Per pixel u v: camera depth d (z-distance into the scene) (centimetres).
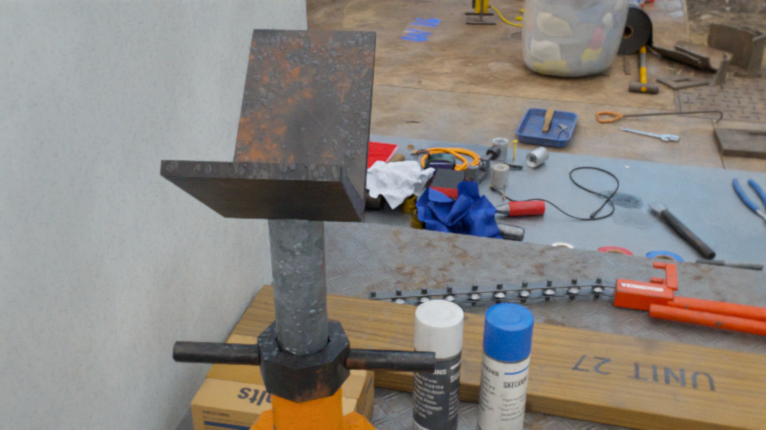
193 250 122.9
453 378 111.6
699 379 127.9
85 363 97.6
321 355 51.9
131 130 101.6
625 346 135.0
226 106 128.4
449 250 168.6
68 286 92.3
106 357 102.1
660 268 155.5
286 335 51.5
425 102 477.0
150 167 107.3
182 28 111.4
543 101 478.4
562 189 205.5
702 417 120.6
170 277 116.6
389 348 134.6
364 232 174.9
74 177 91.0
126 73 99.0
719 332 144.6
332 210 43.7
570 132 426.4
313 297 50.1
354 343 135.7
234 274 139.7
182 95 113.7
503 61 540.9
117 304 103.2
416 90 494.1
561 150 419.0
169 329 118.2
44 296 88.2
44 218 86.6
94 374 99.8
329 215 45.4
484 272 161.4
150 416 115.6
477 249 168.9
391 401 129.1
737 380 127.7
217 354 53.7
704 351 133.9
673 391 125.5
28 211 83.9
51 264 88.7
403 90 494.1
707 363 131.3
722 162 408.1
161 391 118.0
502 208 192.0
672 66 532.4
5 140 79.2
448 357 109.5
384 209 196.4
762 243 182.7
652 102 477.0
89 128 92.7
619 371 129.6
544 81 507.7
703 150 419.0
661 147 422.2
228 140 130.7
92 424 100.7
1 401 83.2
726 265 173.3
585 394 124.9
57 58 85.6
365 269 162.3
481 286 151.0
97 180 95.5
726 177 211.3
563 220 191.8
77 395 96.7
